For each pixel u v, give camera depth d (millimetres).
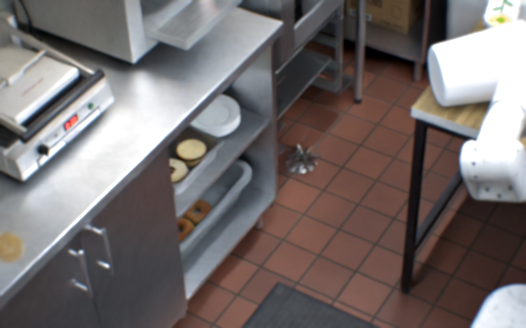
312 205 3833
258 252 3662
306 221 3770
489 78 2829
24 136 2538
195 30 2969
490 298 2972
